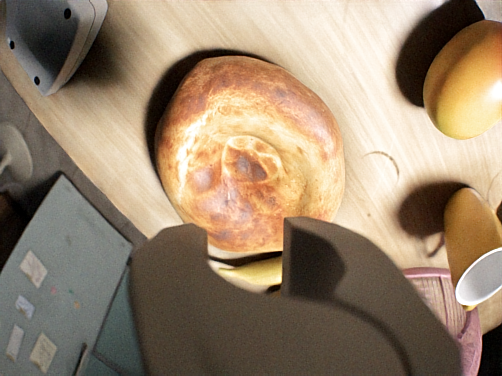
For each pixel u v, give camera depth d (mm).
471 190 318
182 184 333
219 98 274
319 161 300
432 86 234
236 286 75
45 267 1155
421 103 287
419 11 237
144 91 330
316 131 280
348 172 350
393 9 242
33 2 229
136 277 77
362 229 393
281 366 51
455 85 211
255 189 357
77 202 1435
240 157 345
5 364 803
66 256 1271
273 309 67
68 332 1123
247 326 61
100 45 303
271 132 291
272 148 321
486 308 463
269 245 385
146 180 403
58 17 240
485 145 293
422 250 399
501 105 195
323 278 104
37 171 1541
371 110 304
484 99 198
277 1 260
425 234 382
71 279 1247
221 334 59
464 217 293
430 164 324
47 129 381
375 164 338
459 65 205
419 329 56
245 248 385
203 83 274
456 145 303
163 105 338
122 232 1681
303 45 280
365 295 70
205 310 66
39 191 1638
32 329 982
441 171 326
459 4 220
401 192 352
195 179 331
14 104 1289
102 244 1469
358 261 85
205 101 276
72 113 359
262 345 56
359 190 361
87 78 328
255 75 266
